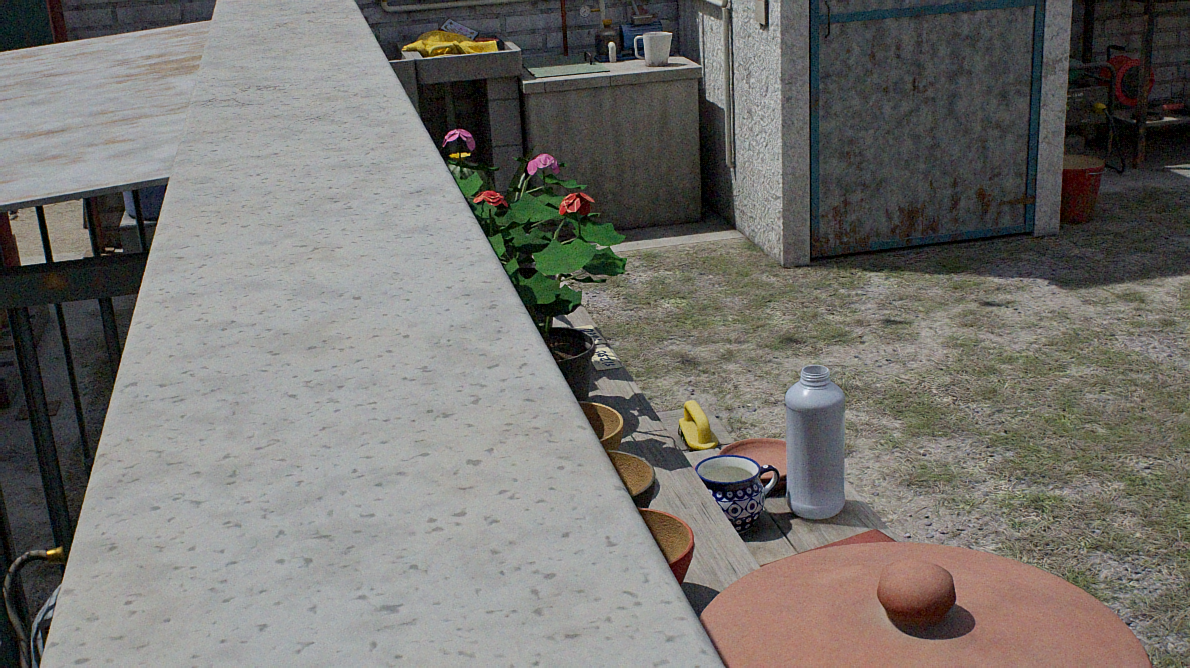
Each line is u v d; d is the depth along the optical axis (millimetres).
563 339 1542
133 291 1096
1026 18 5793
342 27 1585
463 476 483
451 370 577
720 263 6013
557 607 400
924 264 5854
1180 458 4054
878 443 4257
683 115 6455
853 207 5896
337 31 1556
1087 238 6069
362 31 1545
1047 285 5514
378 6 6676
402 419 532
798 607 869
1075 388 4566
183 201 868
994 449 4165
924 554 936
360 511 462
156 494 482
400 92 1181
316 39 1506
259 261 738
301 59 1380
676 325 5325
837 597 870
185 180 921
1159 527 3675
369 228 787
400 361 589
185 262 744
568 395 546
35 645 1807
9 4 11299
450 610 401
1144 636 3220
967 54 5795
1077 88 6968
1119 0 7489
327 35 1530
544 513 454
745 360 4940
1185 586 3397
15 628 1791
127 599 417
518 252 1690
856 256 5985
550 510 456
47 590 3691
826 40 5618
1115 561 3537
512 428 518
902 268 5794
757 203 6127
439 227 781
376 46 1435
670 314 5406
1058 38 5839
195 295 689
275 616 403
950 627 822
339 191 871
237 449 514
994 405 4467
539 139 6345
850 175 5840
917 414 4429
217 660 383
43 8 11363
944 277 5671
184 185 908
